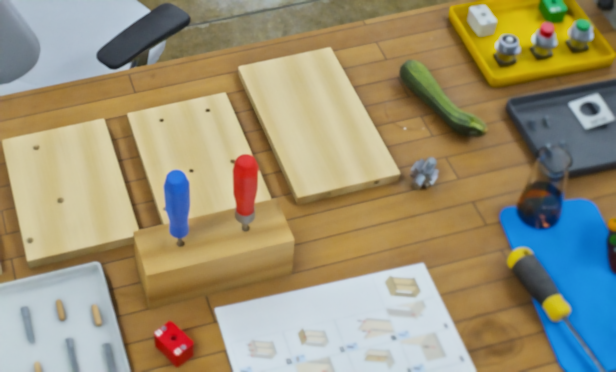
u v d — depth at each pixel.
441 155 1.552
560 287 1.383
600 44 1.693
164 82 1.672
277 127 1.577
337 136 1.562
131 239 1.446
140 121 1.592
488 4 1.763
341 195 1.504
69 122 1.617
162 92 1.657
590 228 1.448
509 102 1.596
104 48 2.027
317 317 1.364
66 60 2.246
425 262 1.421
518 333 1.341
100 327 1.359
